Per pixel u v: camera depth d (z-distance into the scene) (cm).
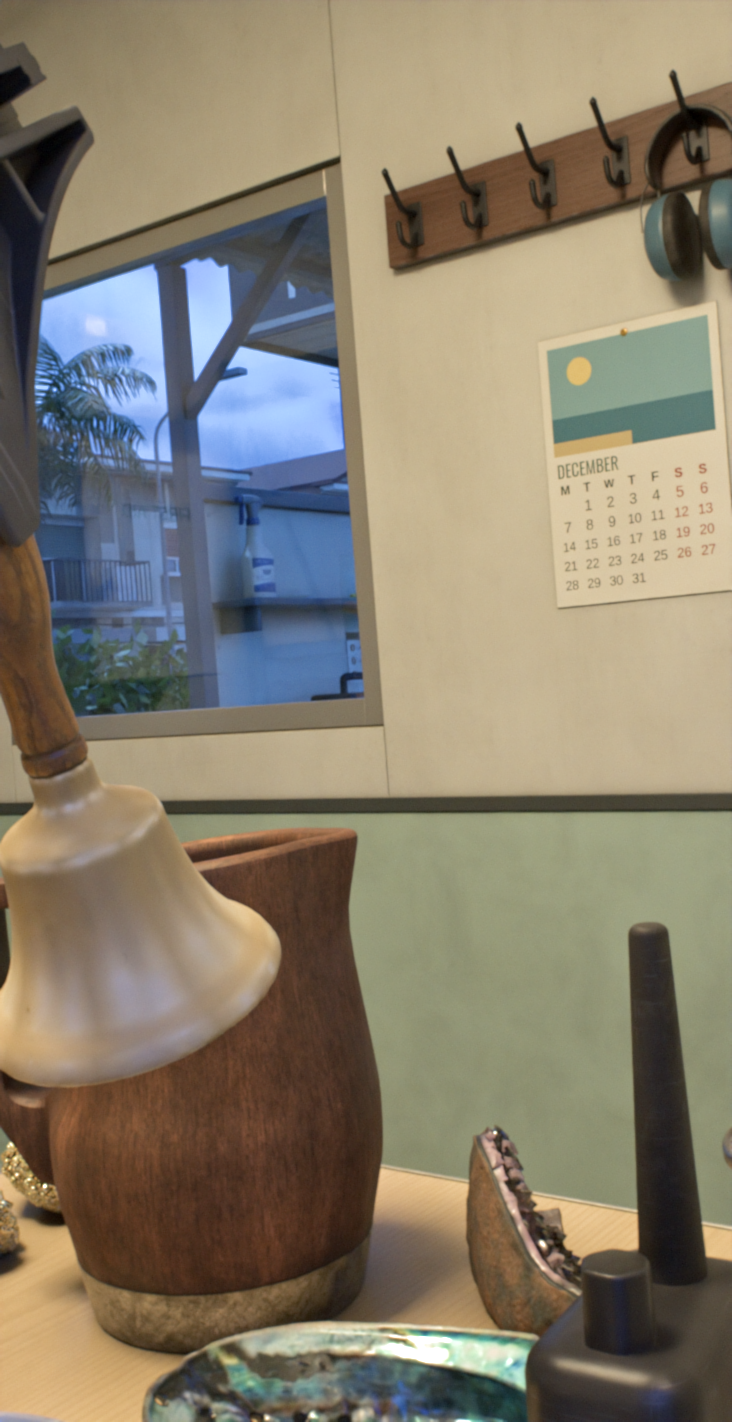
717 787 167.4
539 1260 48.0
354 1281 53.2
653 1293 27.2
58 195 35.0
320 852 52.8
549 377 177.3
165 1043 34.6
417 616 191.5
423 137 186.8
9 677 34.2
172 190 213.8
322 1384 42.9
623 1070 176.5
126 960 35.1
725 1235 57.1
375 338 193.1
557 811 180.0
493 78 180.1
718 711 166.8
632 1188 176.6
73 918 34.9
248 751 210.9
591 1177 180.0
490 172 178.9
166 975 35.3
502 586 183.4
